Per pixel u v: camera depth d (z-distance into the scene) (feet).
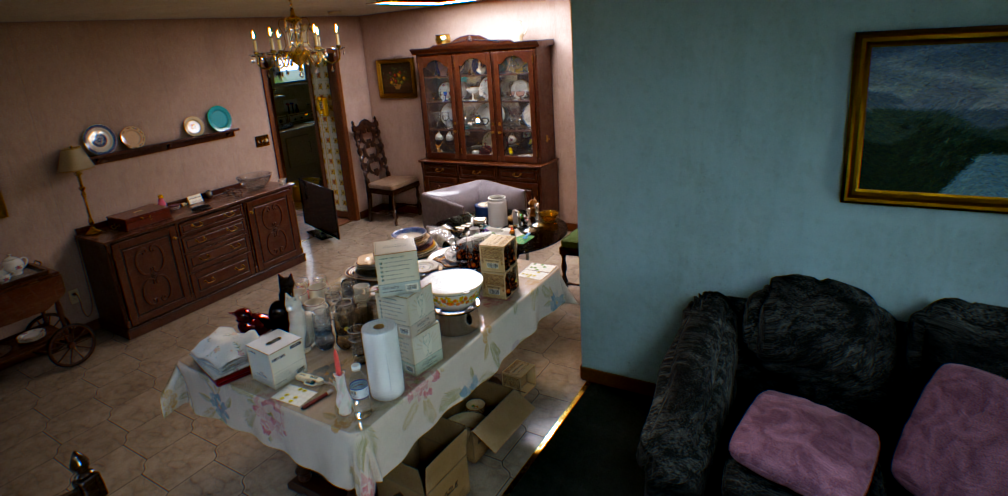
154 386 12.344
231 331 8.464
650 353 10.548
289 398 7.228
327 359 8.106
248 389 7.496
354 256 19.392
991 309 6.847
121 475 9.659
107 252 13.936
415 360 7.473
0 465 10.082
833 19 7.689
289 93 32.567
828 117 8.038
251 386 7.561
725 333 8.326
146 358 13.571
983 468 5.547
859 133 7.812
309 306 8.913
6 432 11.039
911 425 6.361
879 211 8.017
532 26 18.905
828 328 7.494
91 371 13.143
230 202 16.741
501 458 9.466
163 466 9.820
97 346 14.336
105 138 15.024
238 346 7.836
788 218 8.680
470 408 10.609
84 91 14.553
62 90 14.126
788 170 8.500
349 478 6.599
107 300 14.675
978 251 7.527
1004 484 5.359
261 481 9.320
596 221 10.397
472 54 19.037
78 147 13.992
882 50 7.463
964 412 5.938
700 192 9.277
